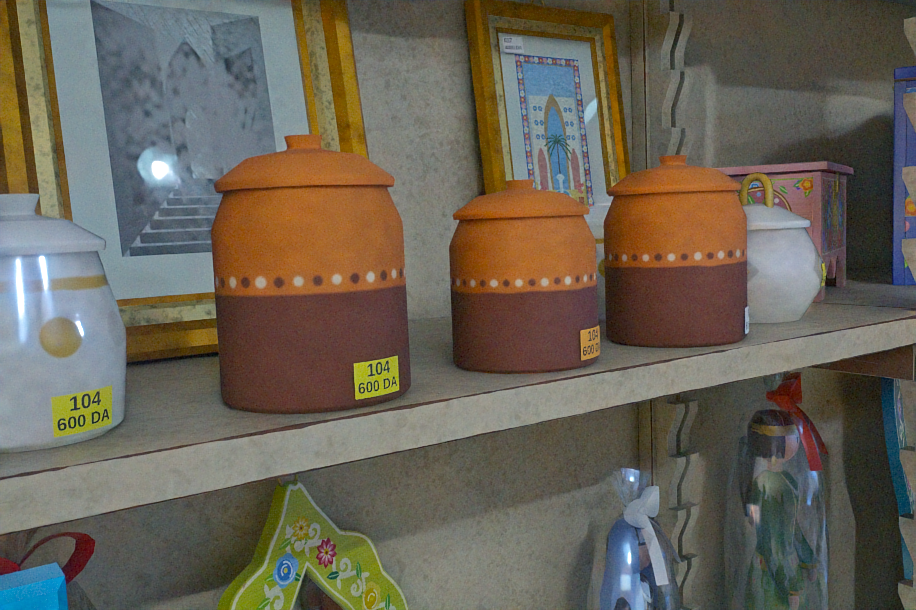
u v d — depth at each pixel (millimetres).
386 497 687
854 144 1011
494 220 427
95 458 299
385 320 368
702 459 895
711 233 481
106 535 569
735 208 492
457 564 729
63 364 312
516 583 766
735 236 489
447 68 694
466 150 709
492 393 391
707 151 871
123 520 575
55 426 313
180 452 313
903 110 790
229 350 366
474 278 431
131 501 305
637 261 493
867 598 1085
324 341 353
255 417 354
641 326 495
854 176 1015
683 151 796
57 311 312
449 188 702
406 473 696
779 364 506
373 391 364
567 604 802
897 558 1119
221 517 612
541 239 420
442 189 698
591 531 813
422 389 399
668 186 482
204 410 372
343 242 353
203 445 318
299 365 353
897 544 1117
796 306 576
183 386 432
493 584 752
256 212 352
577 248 428
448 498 720
